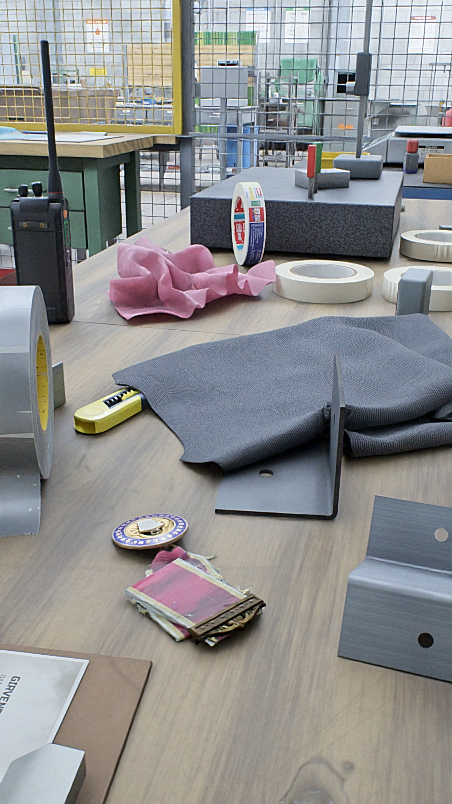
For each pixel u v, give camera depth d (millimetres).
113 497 492
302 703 331
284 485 502
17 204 791
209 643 358
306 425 537
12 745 303
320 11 13126
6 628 374
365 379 641
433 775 297
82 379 684
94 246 2656
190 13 2777
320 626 377
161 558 421
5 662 346
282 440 528
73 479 513
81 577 413
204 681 342
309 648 363
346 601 358
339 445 449
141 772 297
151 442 567
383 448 540
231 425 583
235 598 388
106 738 308
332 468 492
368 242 1125
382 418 564
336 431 466
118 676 340
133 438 573
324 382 654
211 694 335
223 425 584
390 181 1360
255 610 375
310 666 352
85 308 895
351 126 10779
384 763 302
